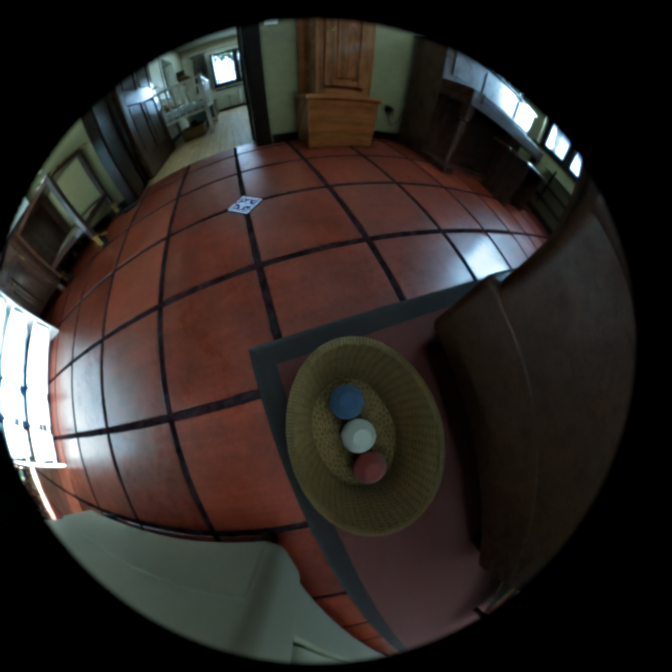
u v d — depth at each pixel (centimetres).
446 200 71.6
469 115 33.6
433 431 29.3
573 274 7.1
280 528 35.9
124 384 45.7
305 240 59.6
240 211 65.4
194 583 10.2
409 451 35.7
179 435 42.3
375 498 32.8
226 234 61.5
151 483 36.9
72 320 53.8
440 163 80.1
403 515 24.7
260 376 46.7
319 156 81.4
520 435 18.4
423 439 32.4
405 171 78.7
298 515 37.0
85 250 72.0
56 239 40.3
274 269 56.3
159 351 49.4
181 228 64.7
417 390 31.7
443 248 60.3
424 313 51.5
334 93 49.4
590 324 5.8
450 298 53.2
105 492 31.7
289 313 52.1
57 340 50.5
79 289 59.9
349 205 65.6
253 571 16.6
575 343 8.6
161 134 79.3
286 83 46.1
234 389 46.4
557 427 10.9
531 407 16.6
